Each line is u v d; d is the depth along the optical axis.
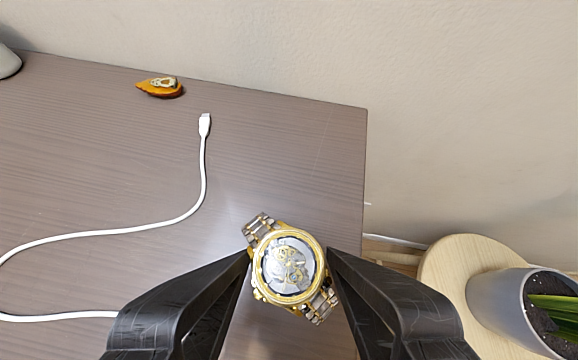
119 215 0.179
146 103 0.229
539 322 0.352
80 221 0.175
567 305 0.317
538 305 0.357
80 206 0.180
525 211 0.438
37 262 0.162
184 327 0.063
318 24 0.182
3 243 0.166
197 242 0.173
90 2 0.200
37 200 0.181
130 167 0.197
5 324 0.145
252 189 0.194
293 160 0.209
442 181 0.387
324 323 0.154
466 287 0.475
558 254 0.675
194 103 0.232
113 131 0.213
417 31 0.173
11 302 0.151
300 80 0.239
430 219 0.590
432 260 0.502
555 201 0.379
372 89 0.232
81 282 0.158
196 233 0.176
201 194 0.186
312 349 0.148
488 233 0.610
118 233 0.173
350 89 0.238
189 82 0.244
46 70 0.242
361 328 0.092
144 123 0.218
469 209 0.480
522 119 0.233
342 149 0.216
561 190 0.344
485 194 0.402
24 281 0.156
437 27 0.168
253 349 0.146
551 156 0.277
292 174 0.202
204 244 0.173
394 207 0.555
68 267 0.161
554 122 0.229
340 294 0.113
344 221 0.186
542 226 0.493
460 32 0.168
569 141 0.249
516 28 0.159
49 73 0.240
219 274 0.090
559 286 0.378
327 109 0.237
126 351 0.058
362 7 0.165
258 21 0.188
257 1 0.174
